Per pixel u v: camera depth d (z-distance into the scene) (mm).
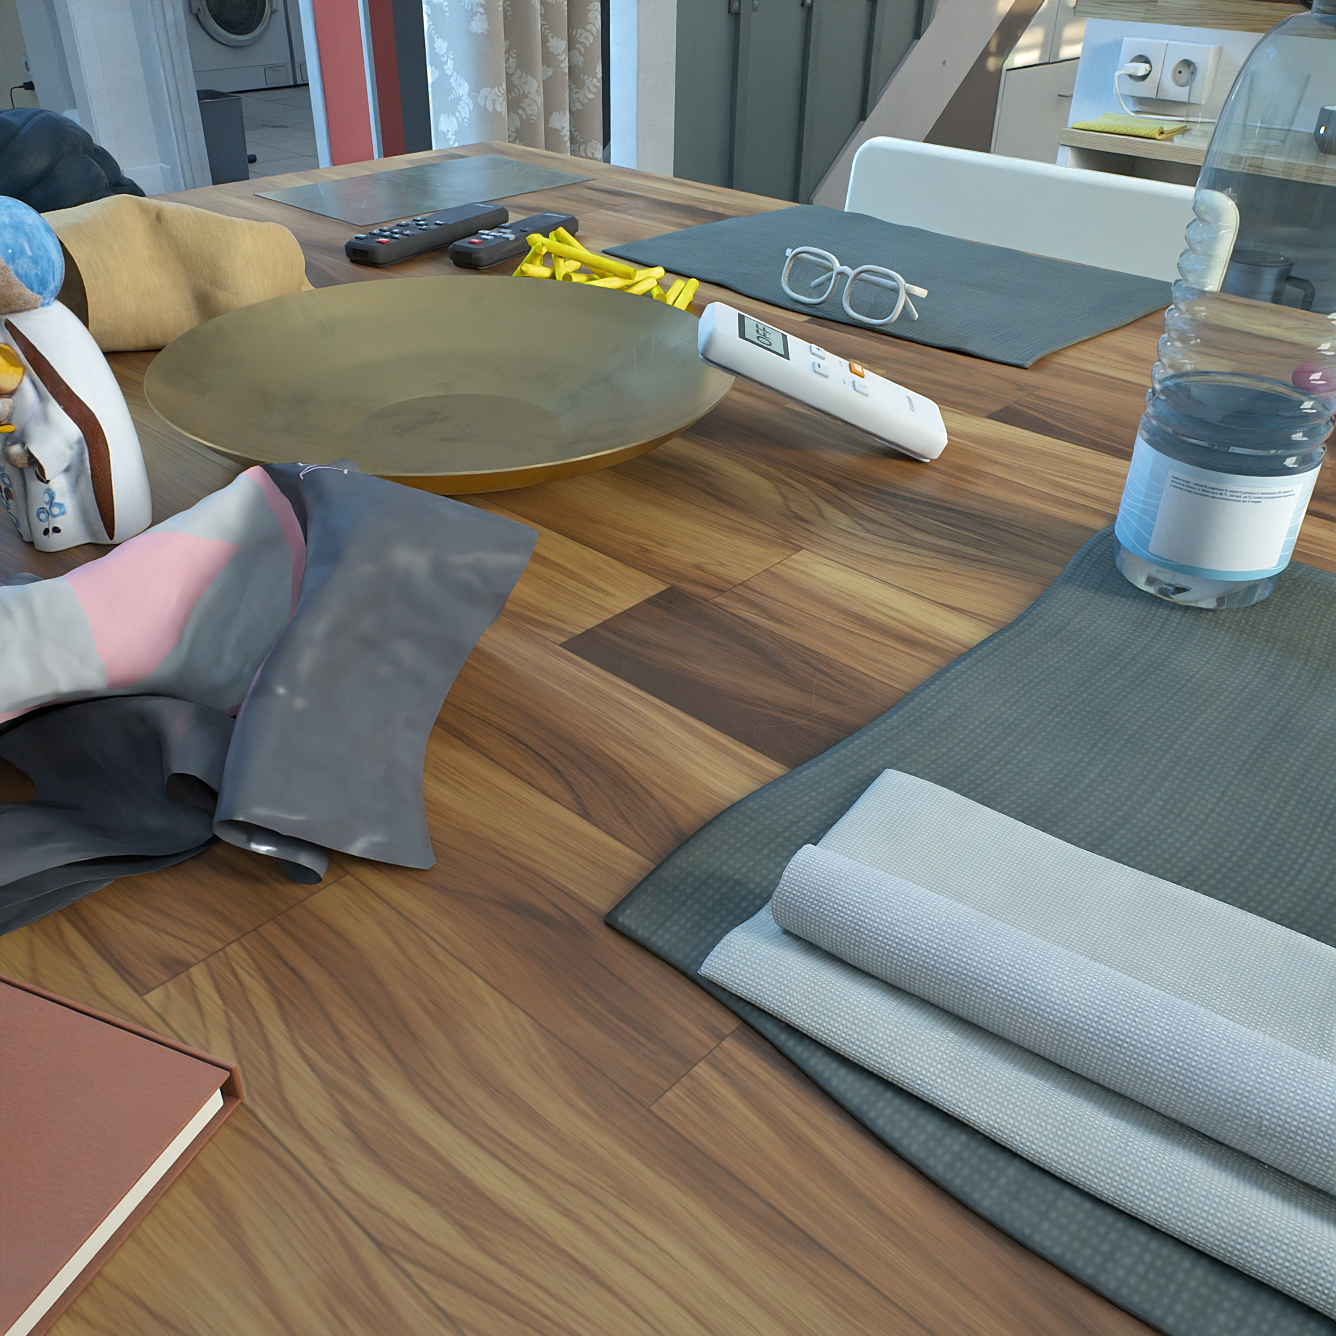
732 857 424
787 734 490
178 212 827
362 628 421
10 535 621
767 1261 304
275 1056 354
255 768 380
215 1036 359
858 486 690
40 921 397
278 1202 315
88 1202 299
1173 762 477
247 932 394
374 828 407
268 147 5341
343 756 406
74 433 577
